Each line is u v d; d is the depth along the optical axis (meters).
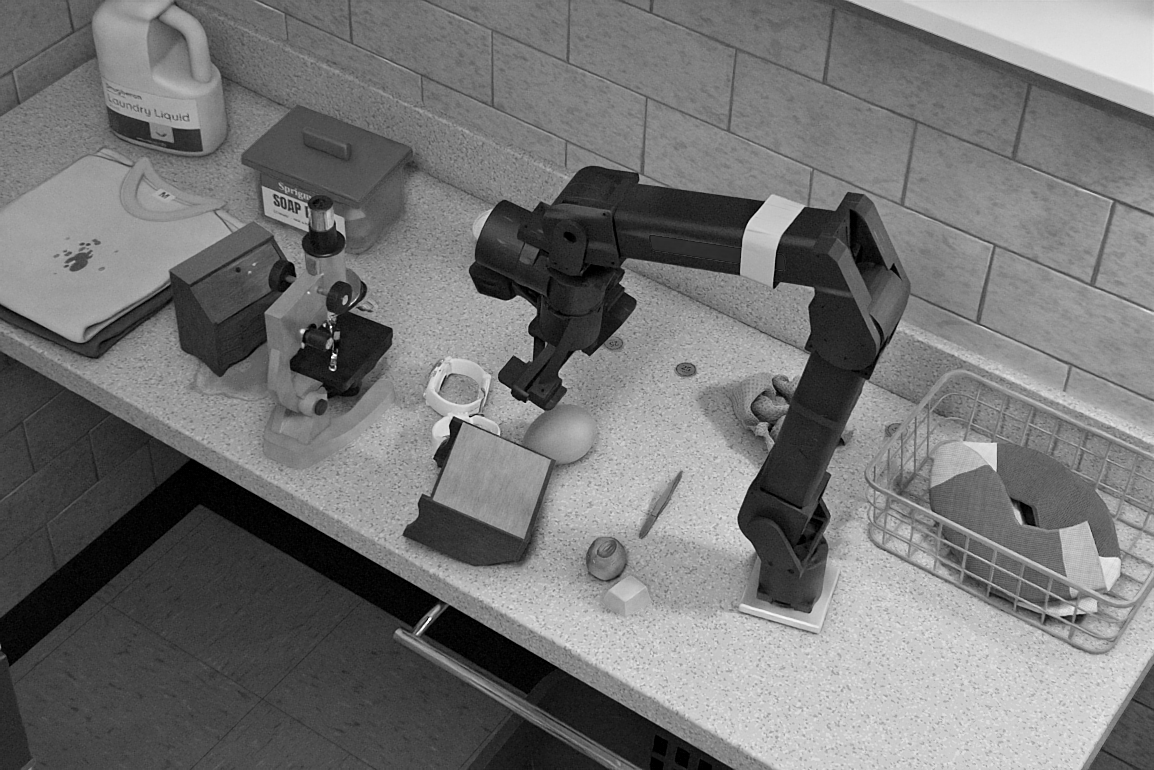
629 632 1.905
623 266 2.288
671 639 1.901
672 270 2.242
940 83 1.900
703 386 2.150
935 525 2.011
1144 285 1.897
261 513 3.119
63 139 2.423
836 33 1.938
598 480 2.046
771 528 1.835
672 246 1.693
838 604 1.938
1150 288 1.895
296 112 2.328
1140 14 1.567
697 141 2.126
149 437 3.031
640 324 2.218
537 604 1.927
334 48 2.387
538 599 1.931
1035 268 1.960
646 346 2.193
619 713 2.700
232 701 2.944
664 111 2.129
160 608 3.064
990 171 1.925
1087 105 1.821
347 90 2.395
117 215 2.276
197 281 2.082
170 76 2.341
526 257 1.777
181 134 2.379
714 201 1.689
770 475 1.814
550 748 2.690
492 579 1.947
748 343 2.201
